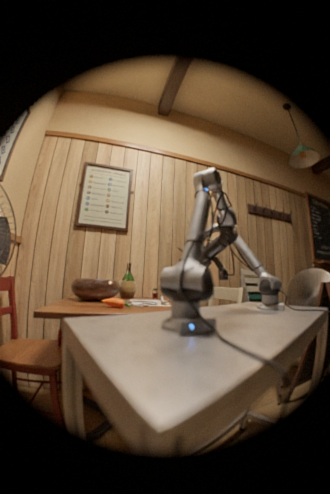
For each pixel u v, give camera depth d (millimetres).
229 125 1943
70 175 1395
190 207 1680
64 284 1286
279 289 684
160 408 125
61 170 1379
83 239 1367
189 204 1682
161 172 1639
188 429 119
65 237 1329
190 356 231
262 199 1978
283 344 271
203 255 786
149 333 332
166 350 250
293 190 2157
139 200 1541
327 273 1466
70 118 1449
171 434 108
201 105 1710
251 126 1915
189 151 1765
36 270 1239
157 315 514
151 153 1636
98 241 1398
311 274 1625
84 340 269
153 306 920
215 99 1620
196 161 1751
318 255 2156
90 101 1526
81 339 272
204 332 345
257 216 1916
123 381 162
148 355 230
